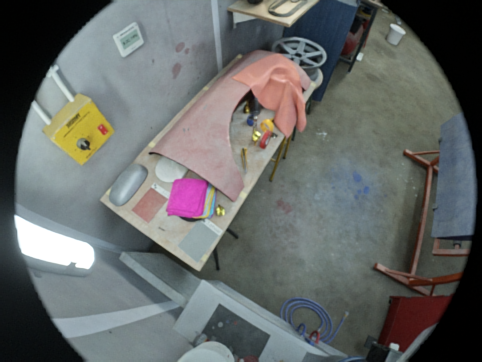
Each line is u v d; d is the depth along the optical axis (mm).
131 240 1229
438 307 865
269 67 994
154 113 917
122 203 808
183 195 789
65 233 752
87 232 869
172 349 491
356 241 1545
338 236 1560
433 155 1913
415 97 2281
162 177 853
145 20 629
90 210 833
